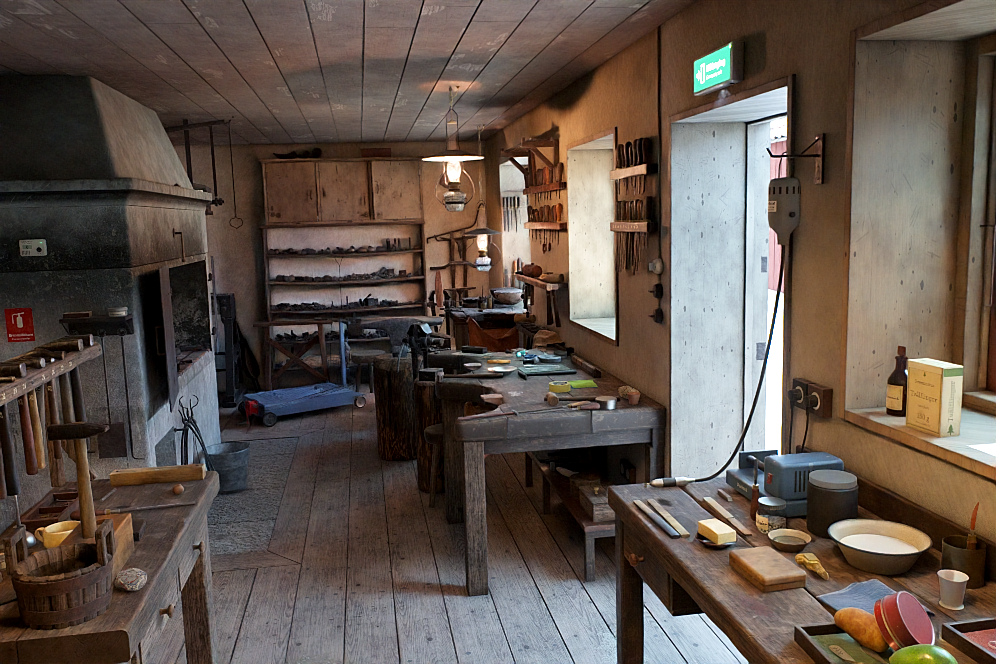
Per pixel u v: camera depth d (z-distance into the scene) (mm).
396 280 8243
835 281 2317
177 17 3137
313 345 8026
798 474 2110
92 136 4068
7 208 3838
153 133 5218
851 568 1832
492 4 3086
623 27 3527
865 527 1935
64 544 1870
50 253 3894
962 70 2207
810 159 2411
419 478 5097
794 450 2589
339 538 4381
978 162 2197
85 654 1666
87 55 3771
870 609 1628
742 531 2042
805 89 2419
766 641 1532
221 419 7169
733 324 3590
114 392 4025
